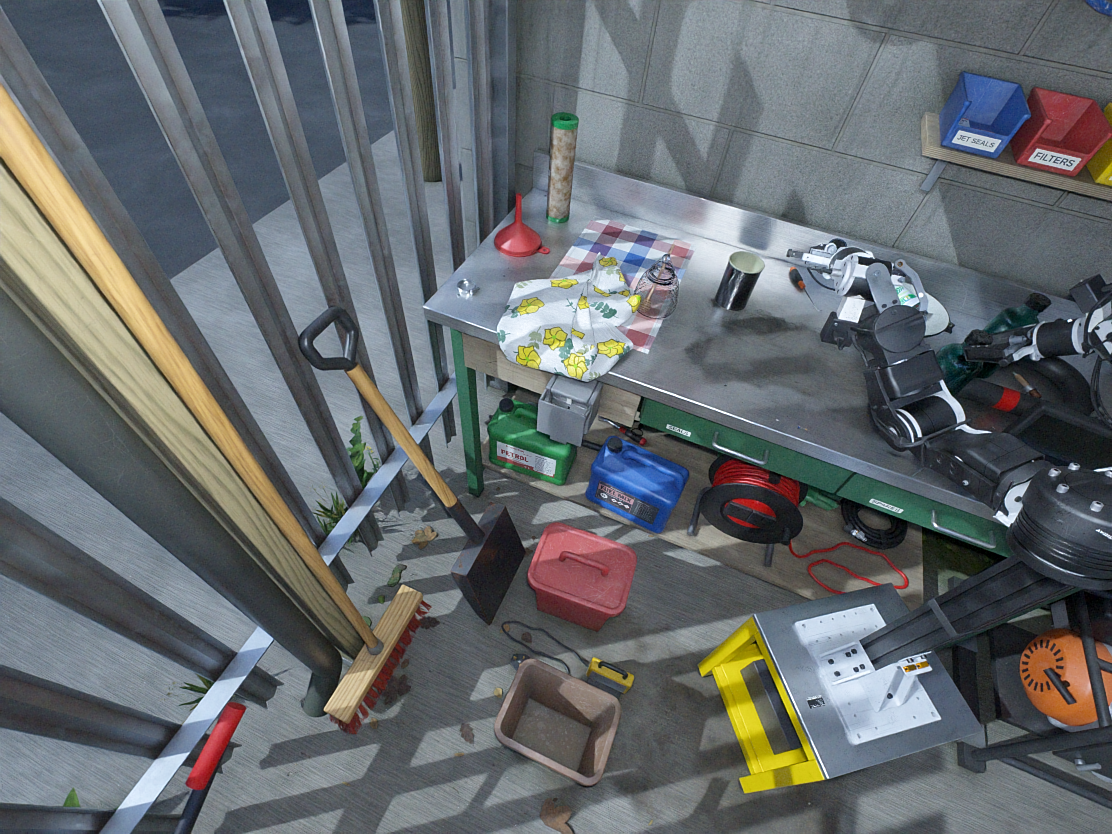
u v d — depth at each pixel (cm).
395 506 180.6
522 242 128.4
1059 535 53.5
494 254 129.2
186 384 53.2
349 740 138.2
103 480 57.0
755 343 116.2
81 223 39.6
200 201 73.1
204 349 81.2
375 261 113.9
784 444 102.9
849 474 108.7
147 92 62.4
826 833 133.4
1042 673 141.5
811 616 119.0
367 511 138.2
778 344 116.6
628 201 141.5
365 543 155.1
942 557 184.0
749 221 132.8
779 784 117.8
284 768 133.5
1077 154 89.3
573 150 126.2
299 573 97.3
